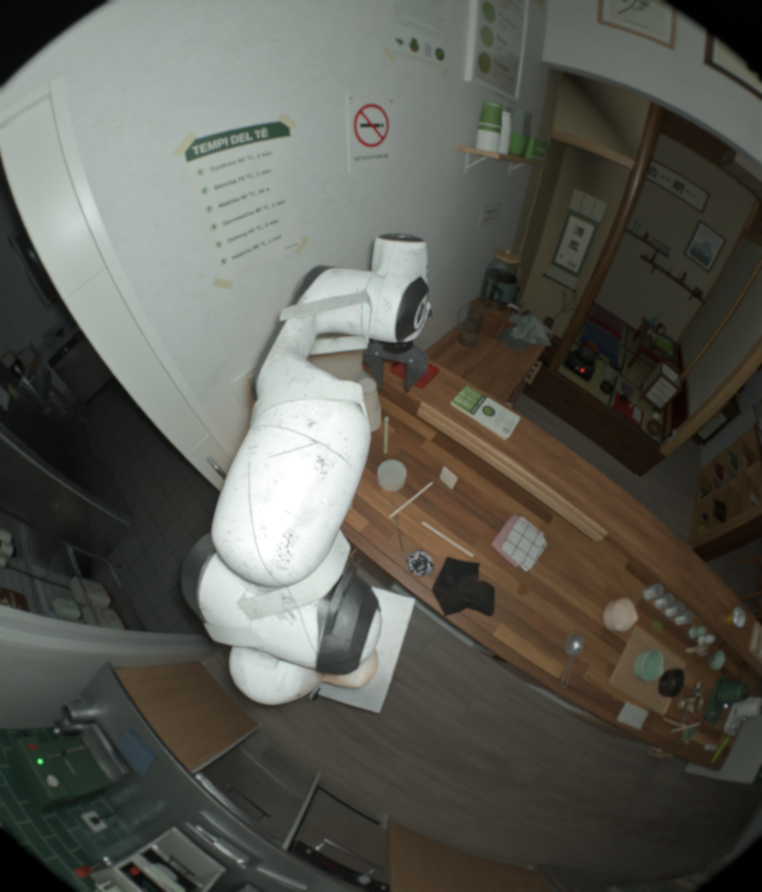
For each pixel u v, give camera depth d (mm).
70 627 554
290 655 229
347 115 366
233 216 396
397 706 1346
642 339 1982
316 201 500
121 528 1659
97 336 351
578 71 366
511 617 826
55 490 1076
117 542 1668
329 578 239
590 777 938
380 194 603
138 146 176
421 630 1577
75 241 218
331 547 256
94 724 467
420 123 484
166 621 1494
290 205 464
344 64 249
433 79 370
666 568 677
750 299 880
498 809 919
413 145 535
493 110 474
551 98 639
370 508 1008
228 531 194
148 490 1957
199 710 925
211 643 1447
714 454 1949
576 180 1212
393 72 312
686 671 622
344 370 999
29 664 319
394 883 357
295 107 292
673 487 2028
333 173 471
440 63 326
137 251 304
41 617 447
